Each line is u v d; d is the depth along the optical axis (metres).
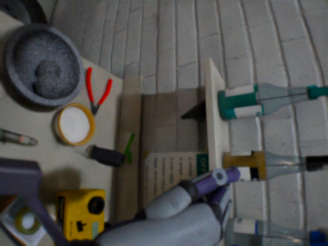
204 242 0.150
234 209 0.499
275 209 0.450
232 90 0.454
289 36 0.518
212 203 0.174
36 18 1.137
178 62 0.696
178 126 0.639
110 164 0.627
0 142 0.377
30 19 1.111
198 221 0.151
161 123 0.675
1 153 0.379
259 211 0.467
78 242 0.122
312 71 0.471
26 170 0.099
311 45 0.483
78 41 1.096
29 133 0.443
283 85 0.503
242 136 0.531
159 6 0.814
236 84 0.571
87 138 0.535
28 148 0.436
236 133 0.541
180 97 0.659
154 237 0.135
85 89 0.616
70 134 0.530
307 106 0.462
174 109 0.661
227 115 0.460
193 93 0.637
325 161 0.322
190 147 0.601
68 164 0.531
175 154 0.619
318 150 0.430
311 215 0.405
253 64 0.557
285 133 0.477
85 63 0.625
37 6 1.140
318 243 0.295
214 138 0.400
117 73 0.851
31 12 1.109
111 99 0.720
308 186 0.424
